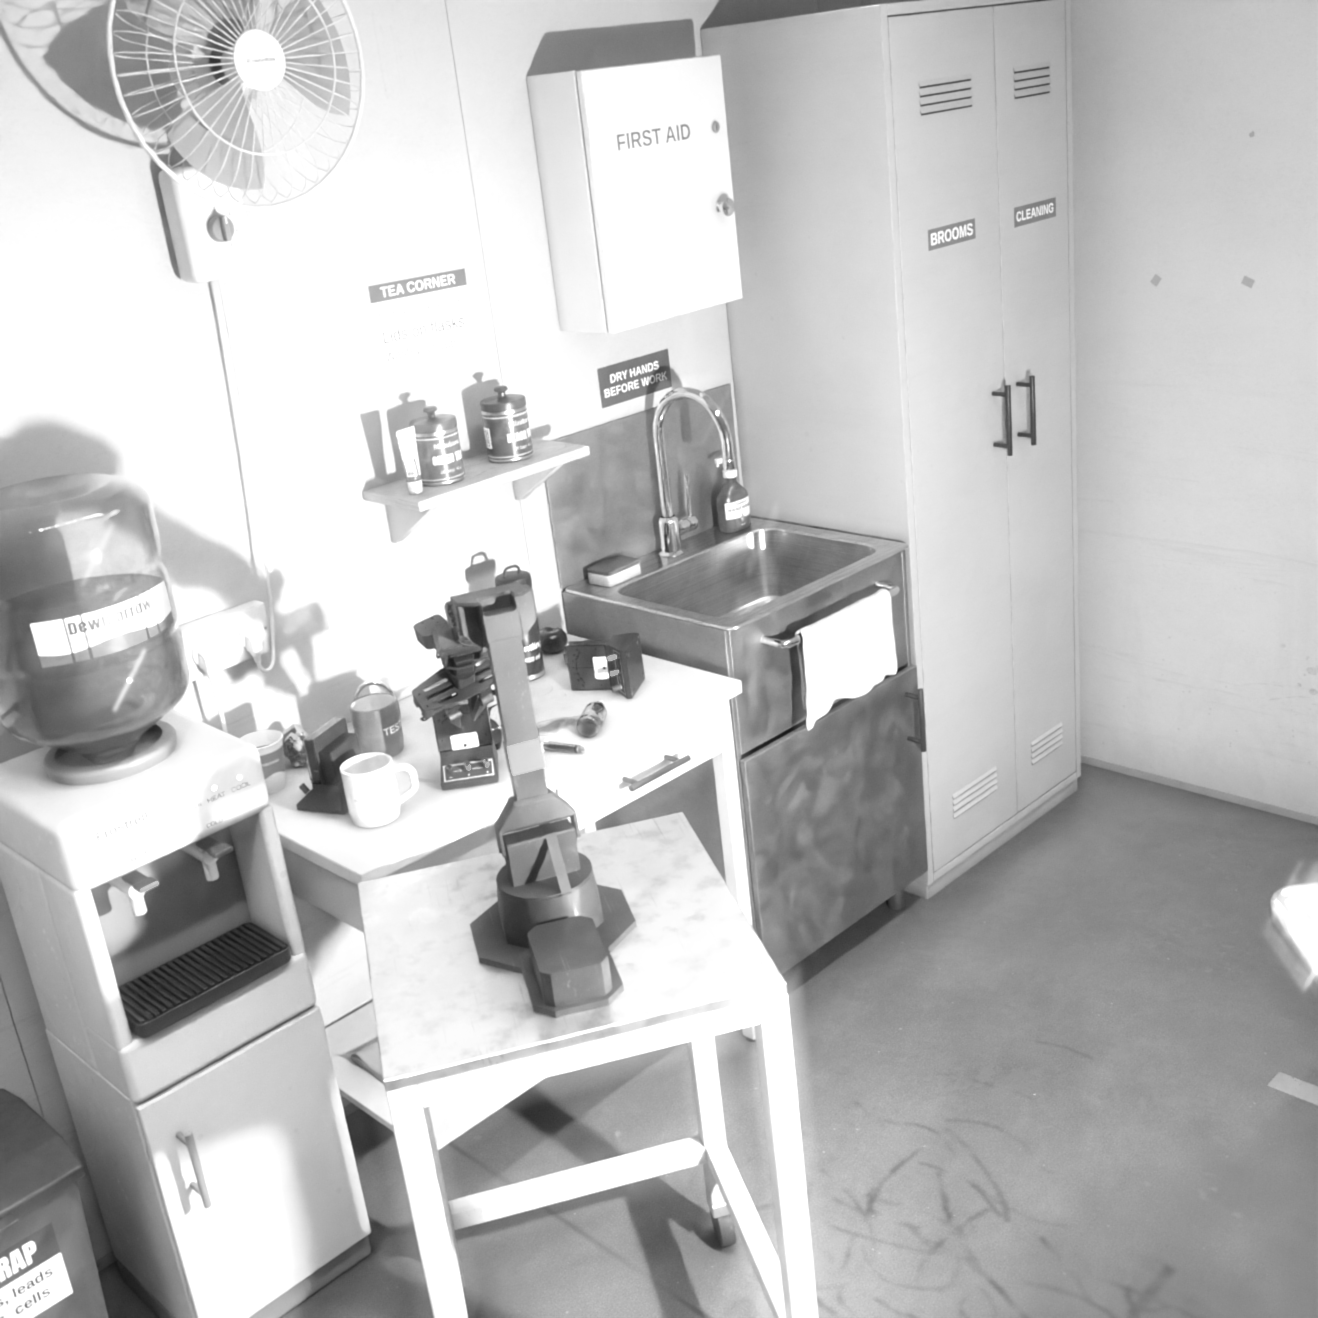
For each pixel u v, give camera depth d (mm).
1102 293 3434
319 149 2477
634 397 3070
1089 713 3842
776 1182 1881
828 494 3180
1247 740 3547
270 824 2226
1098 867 3421
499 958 1881
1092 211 3386
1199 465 3404
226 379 2435
